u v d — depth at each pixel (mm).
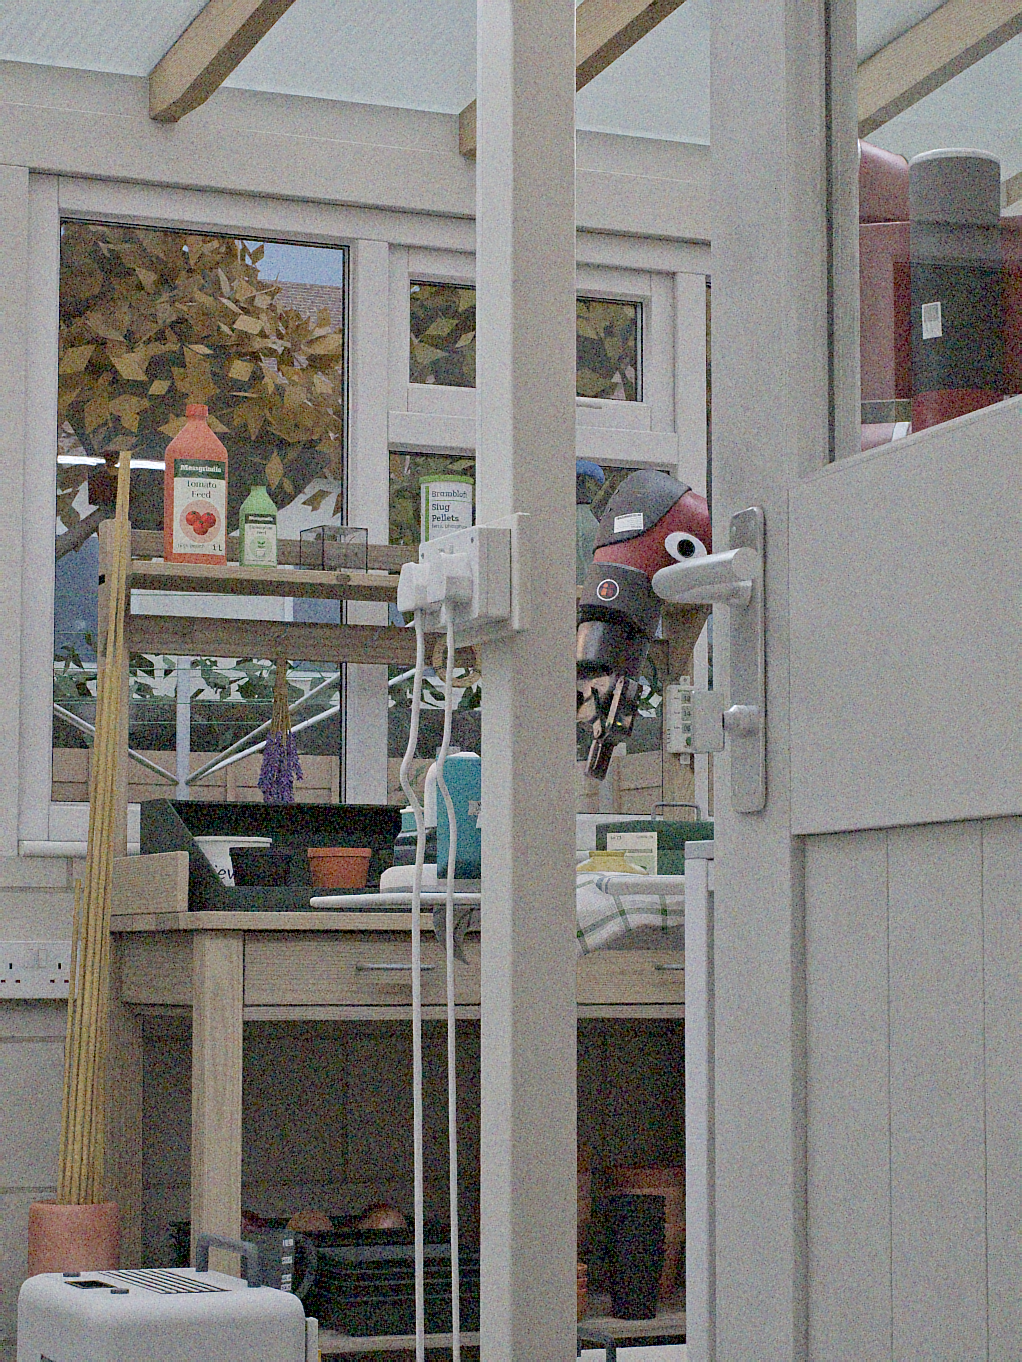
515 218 2903
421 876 2885
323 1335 4276
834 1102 1612
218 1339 2920
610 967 4400
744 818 1718
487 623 2876
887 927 1560
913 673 1523
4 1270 4566
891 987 1552
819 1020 1633
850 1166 1591
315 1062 4792
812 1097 1639
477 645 4844
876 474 1570
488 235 2948
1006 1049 1435
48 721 4712
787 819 1662
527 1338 2812
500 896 2861
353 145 4973
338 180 4957
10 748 4658
